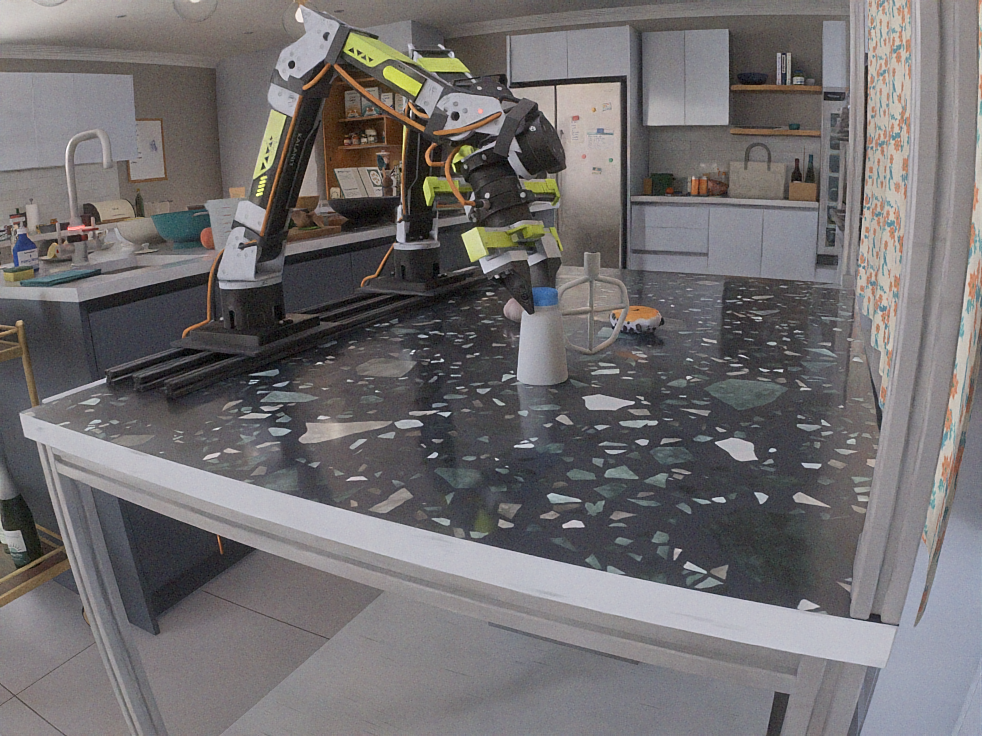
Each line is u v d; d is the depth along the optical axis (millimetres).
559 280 1542
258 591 1835
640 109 5158
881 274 906
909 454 331
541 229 794
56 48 4693
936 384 310
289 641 1626
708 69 4830
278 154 860
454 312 1222
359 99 6217
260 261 942
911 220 296
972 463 646
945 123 280
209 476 582
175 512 643
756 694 1106
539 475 567
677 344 970
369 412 725
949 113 278
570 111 4980
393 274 1399
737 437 632
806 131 4733
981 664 653
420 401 756
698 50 4816
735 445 613
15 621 1614
